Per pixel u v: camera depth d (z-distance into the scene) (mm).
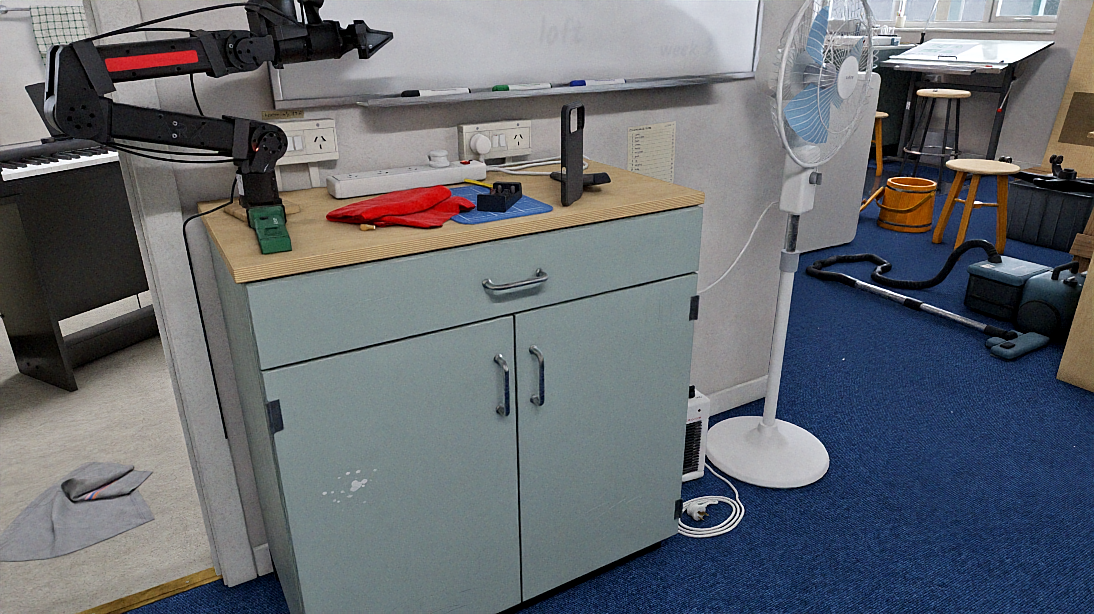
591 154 1681
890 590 1534
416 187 1343
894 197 4018
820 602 1504
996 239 3650
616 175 1451
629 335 1313
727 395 2210
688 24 1686
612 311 1273
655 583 1559
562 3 1507
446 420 1168
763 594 1526
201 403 1394
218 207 1165
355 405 1075
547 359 1234
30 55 3683
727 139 1881
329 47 1175
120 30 914
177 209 1261
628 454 1417
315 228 1107
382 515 1165
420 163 1475
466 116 1492
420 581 1252
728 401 2222
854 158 3613
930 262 3536
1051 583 1548
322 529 1116
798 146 1683
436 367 1125
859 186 3704
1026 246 3762
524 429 1259
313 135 1319
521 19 1472
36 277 2229
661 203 1263
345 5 1294
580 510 1400
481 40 1444
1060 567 1592
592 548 1455
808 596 1520
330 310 1006
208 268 1333
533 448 1284
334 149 1347
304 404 1032
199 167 1270
